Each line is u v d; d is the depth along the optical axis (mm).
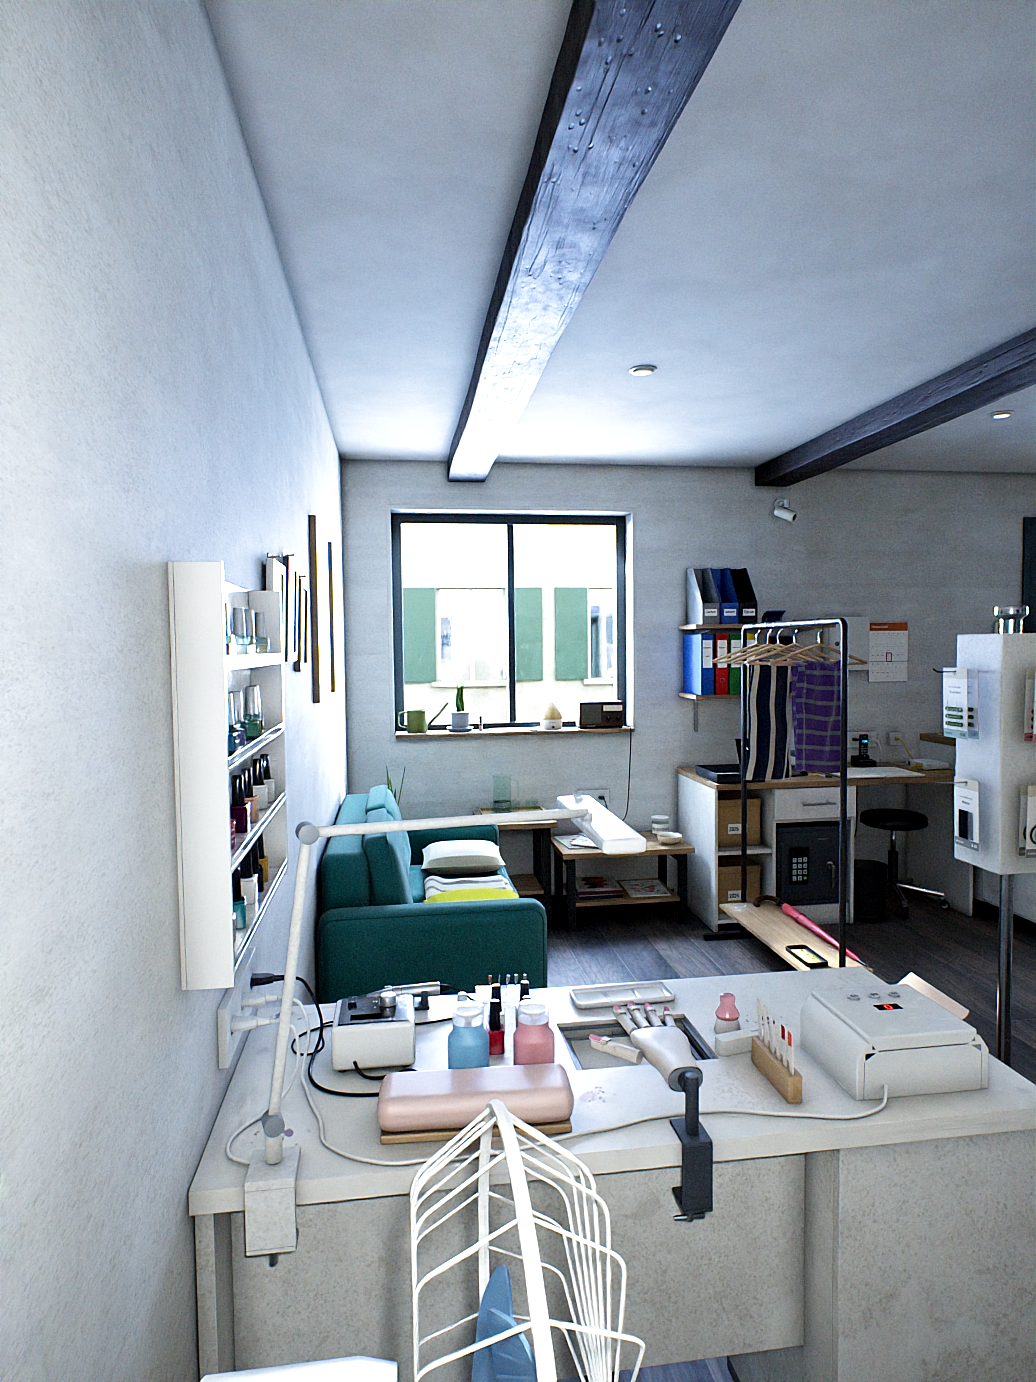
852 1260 1233
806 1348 1336
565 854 4290
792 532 4872
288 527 2221
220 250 1394
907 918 4484
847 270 2280
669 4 1183
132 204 918
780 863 4374
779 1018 1541
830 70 1483
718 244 2123
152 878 944
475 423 3396
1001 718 1803
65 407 719
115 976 817
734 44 1416
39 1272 636
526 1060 1310
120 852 838
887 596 4976
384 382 3194
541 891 4363
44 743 663
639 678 4782
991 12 1350
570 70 1347
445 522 4727
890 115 1611
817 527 4893
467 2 1317
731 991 1664
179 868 1051
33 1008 634
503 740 4687
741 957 3954
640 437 4085
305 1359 1229
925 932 4265
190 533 1151
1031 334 2724
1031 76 1504
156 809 965
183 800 1048
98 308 805
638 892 4499
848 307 2531
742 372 3125
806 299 2469
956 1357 1266
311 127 1628
